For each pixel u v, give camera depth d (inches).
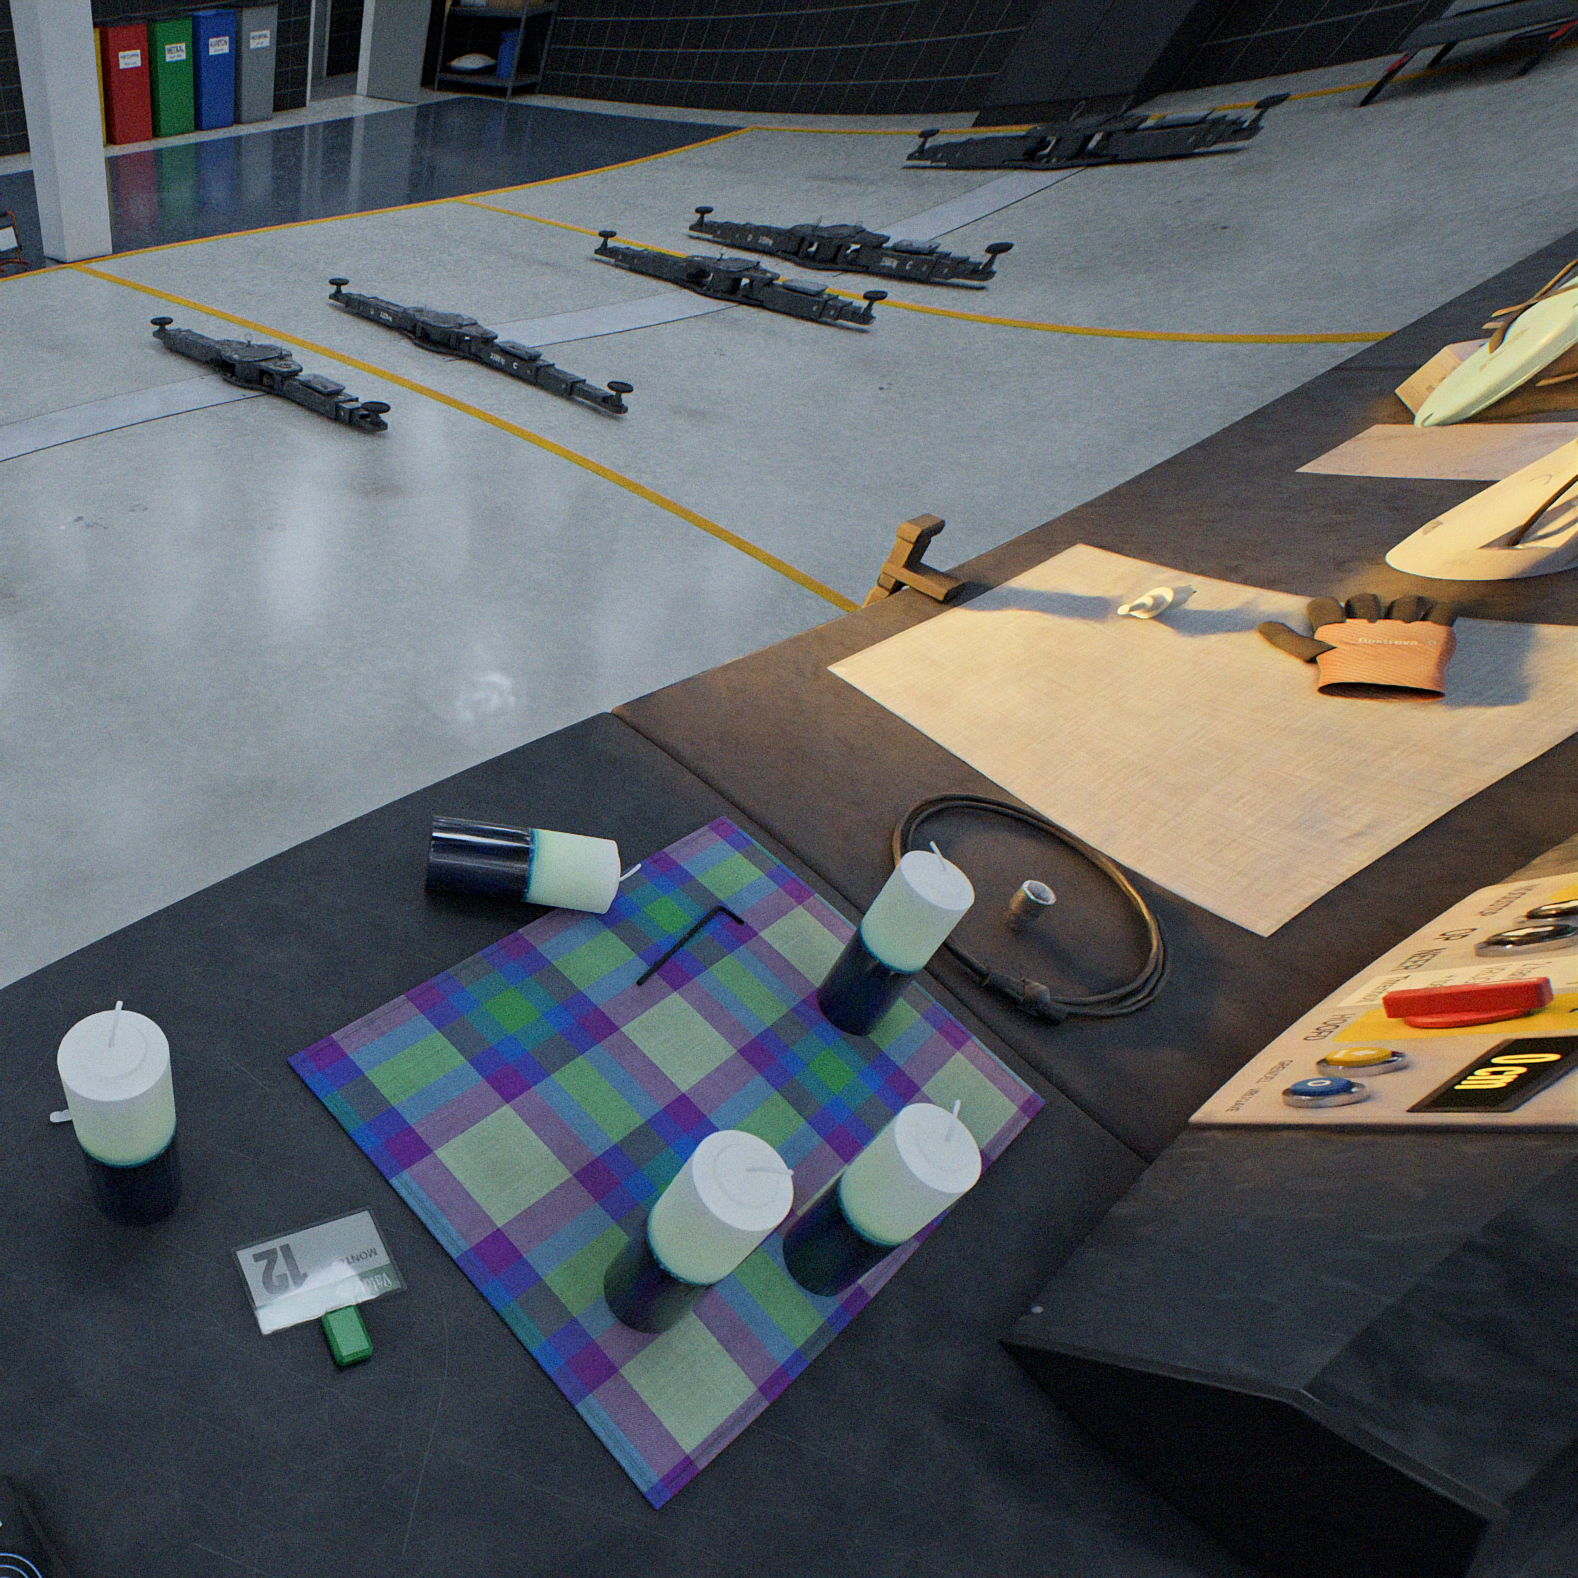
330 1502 20.38
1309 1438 16.13
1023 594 41.09
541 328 180.44
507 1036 26.49
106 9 318.40
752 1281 22.37
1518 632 36.35
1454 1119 20.35
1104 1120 24.56
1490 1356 16.59
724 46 312.76
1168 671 36.96
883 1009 25.06
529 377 157.66
